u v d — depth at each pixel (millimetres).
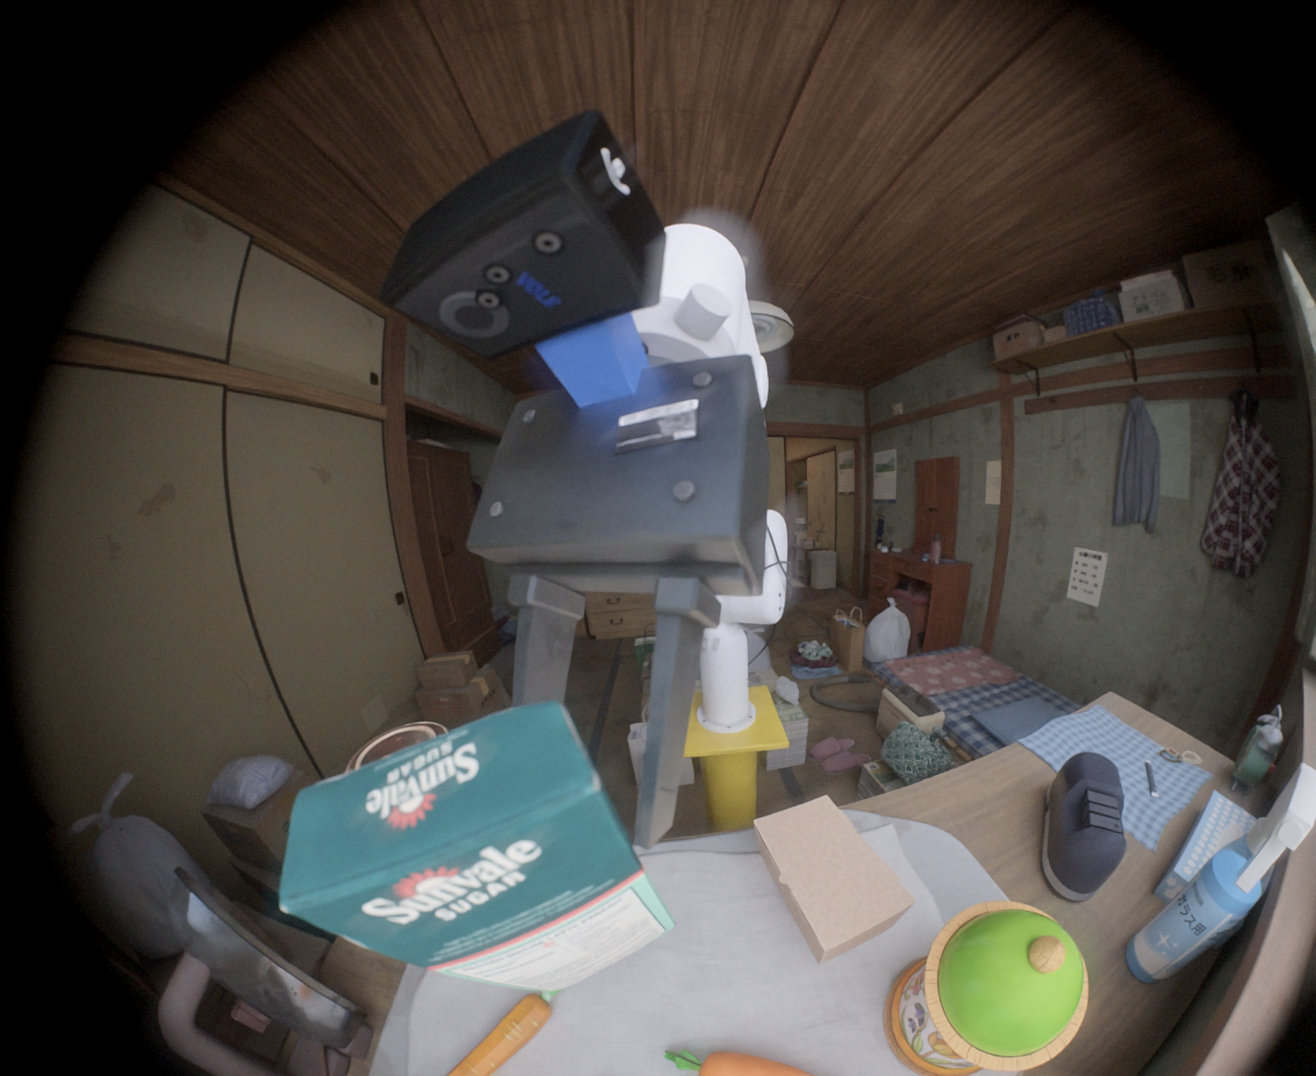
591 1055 129
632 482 97
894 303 1511
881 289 1389
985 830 329
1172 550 814
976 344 1697
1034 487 1583
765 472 139
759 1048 140
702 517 88
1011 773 406
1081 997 64
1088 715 473
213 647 390
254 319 336
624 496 96
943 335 1789
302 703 724
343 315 727
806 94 334
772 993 185
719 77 301
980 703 1546
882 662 2120
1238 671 491
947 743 1406
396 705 1245
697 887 295
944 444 2277
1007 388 1574
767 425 3146
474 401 1989
